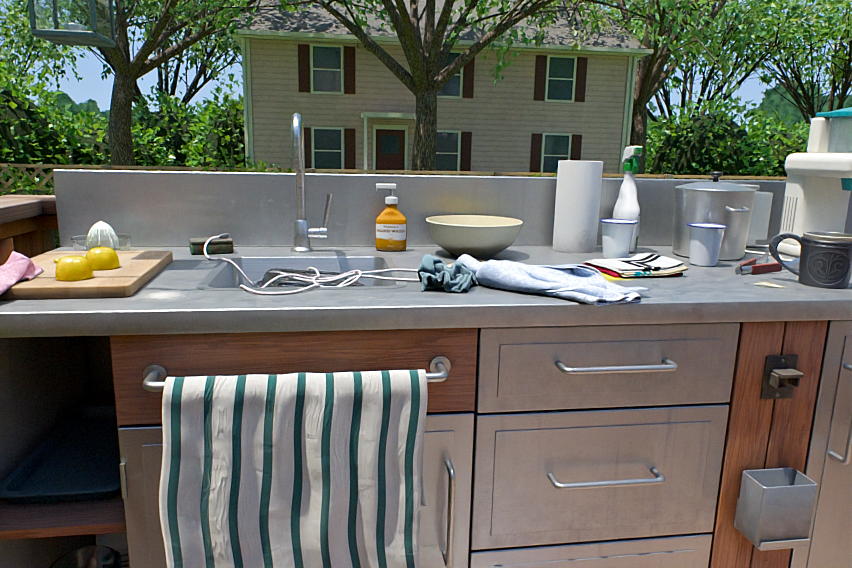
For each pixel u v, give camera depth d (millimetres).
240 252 1491
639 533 1193
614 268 1299
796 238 1256
